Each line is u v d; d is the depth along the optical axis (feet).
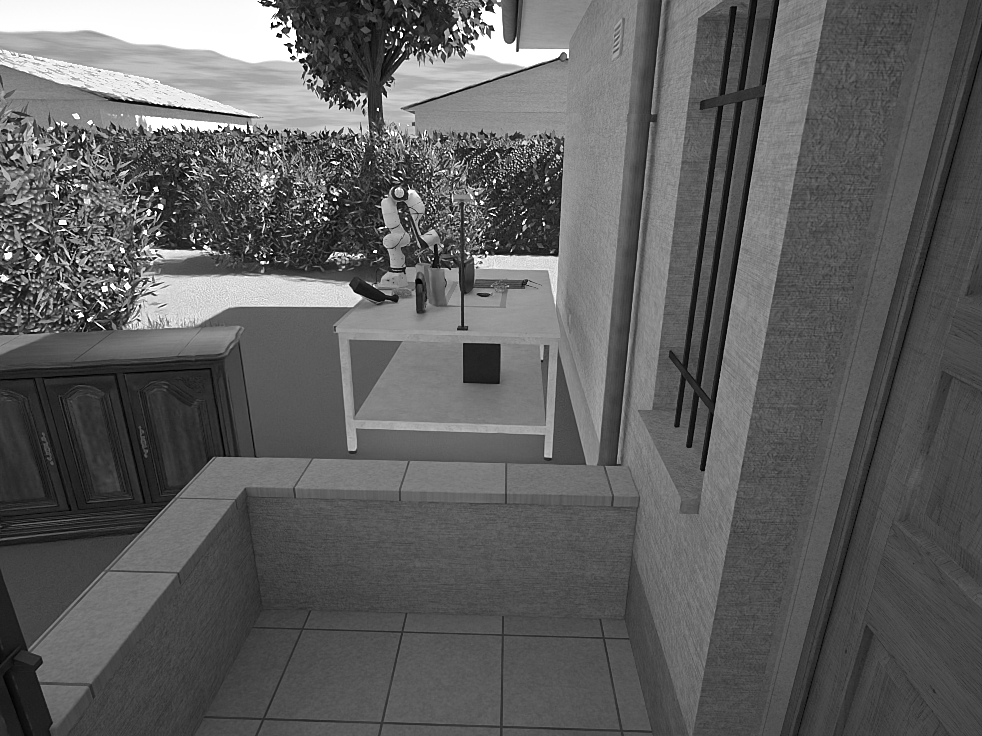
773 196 3.769
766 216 3.866
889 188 3.505
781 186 3.662
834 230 3.598
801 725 4.830
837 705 4.324
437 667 7.220
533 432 11.872
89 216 15.406
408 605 7.999
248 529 7.580
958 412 3.283
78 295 16.268
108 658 4.872
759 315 3.940
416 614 8.037
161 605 5.584
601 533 7.515
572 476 7.681
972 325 3.149
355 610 8.052
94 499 9.368
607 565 7.686
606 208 10.202
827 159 3.458
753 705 4.972
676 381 6.625
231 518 7.098
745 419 4.132
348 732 6.402
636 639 7.278
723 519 4.503
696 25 5.424
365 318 11.886
